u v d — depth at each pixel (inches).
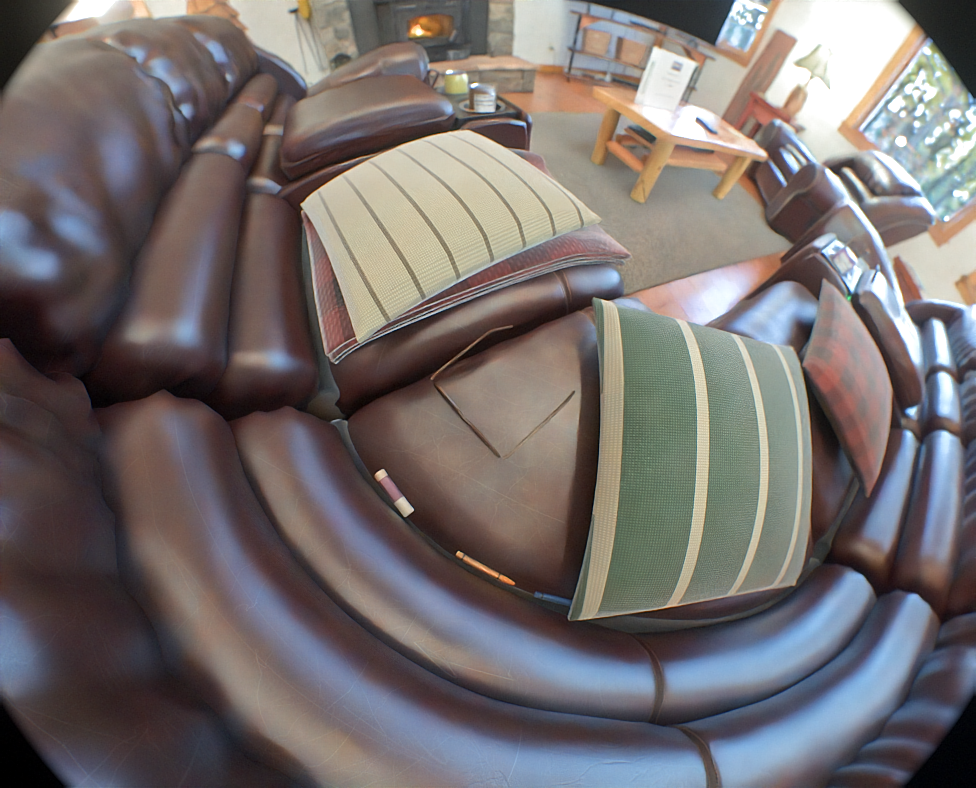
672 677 7.33
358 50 46.83
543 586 12.19
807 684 4.63
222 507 5.70
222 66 10.13
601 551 9.93
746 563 8.35
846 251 14.73
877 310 12.84
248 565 5.15
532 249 15.64
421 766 3.10
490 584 11.35
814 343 13.61
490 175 12.68
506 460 13.41
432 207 12.07
